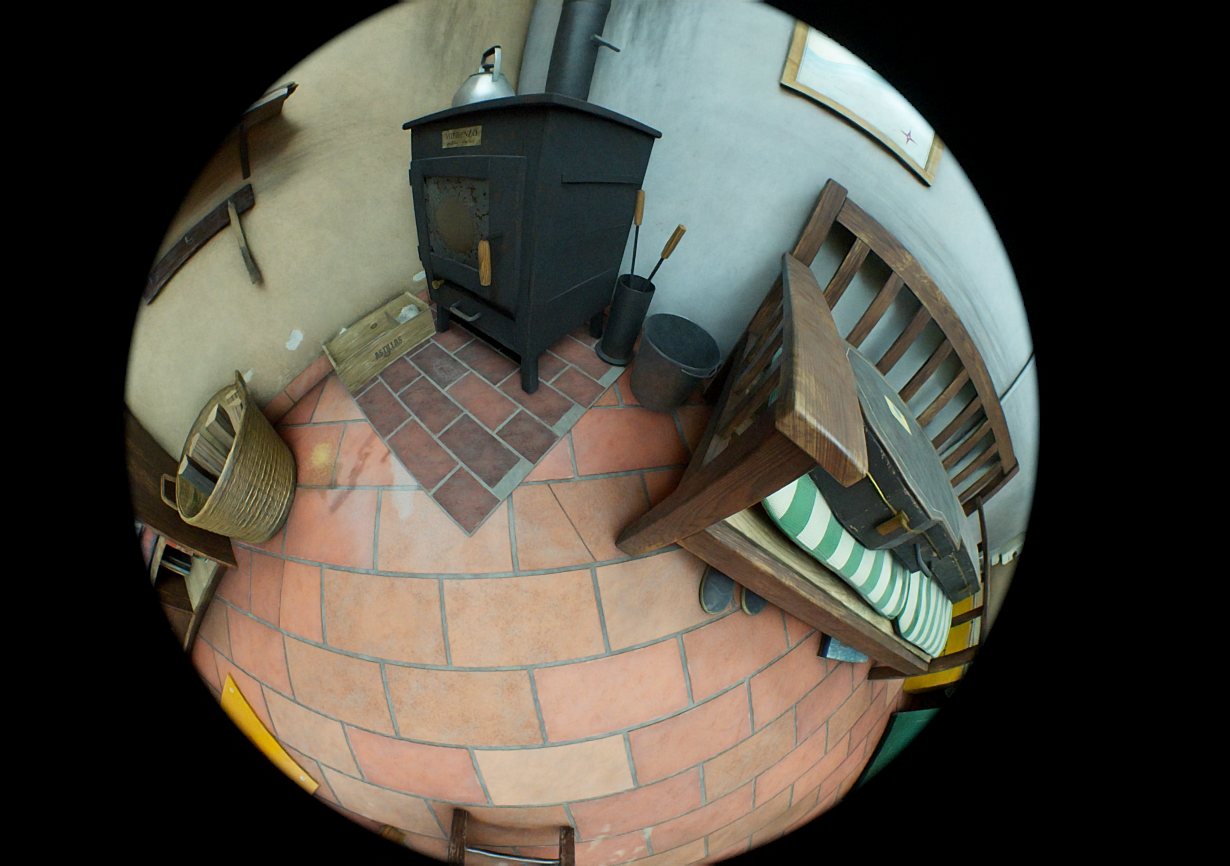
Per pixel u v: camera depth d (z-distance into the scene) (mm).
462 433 739
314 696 222
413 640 428
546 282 565
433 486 642
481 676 417
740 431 486
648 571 616
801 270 427
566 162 353
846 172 278
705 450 455
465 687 392
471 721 341
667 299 947
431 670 397
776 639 515
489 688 403
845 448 136
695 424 899
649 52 275
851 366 329
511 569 574
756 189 499
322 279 558
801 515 306
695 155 522
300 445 603
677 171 592
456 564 555
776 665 465
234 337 341
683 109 415
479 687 400
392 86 236
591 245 606
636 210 618
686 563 637
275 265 373
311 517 507
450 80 343
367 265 683
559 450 767
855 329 498
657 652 500
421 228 566
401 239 732
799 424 150
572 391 883
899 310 400
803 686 406
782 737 299
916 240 233
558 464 743
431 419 746
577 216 488
